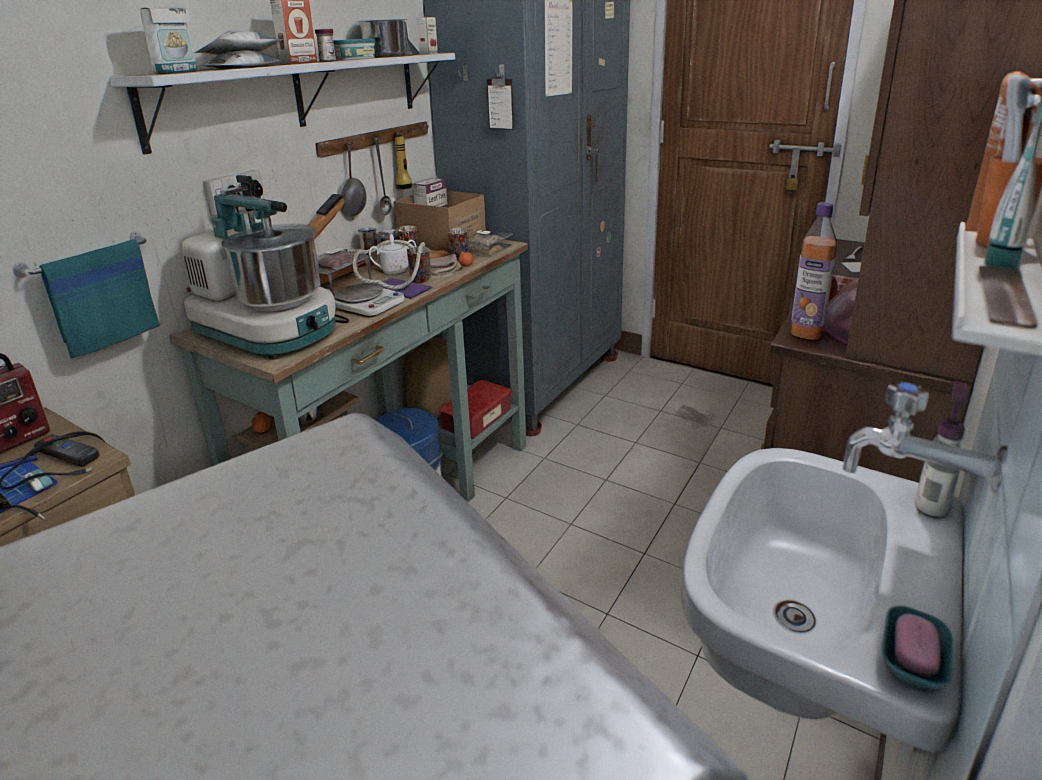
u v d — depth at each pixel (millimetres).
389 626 644
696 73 2918
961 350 1273
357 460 901
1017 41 1068
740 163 2954
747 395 3153
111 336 1619
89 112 1540
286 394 1646
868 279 1322
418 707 565
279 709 566
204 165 1815
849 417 1442
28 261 1488
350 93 2214
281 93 1984
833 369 1425
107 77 1559
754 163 2921
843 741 1614
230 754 530
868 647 786
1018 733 552
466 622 646
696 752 530
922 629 763
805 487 1138
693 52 2894
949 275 1240
